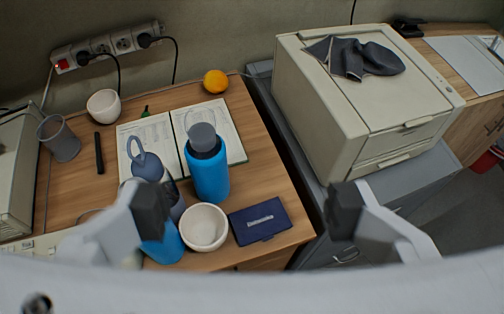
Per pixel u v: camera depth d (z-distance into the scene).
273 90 0.783
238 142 0.666
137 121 0.706
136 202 0.092
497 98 0.731
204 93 0.773
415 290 0.052
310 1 0.767
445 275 0.054
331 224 0.100
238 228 0.542
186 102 0.754
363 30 0.665
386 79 0.568
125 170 0.623
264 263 0.706
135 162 0.420
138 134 0.682
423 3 0.874
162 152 0.651
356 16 0.859
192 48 0.786
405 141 0.574
